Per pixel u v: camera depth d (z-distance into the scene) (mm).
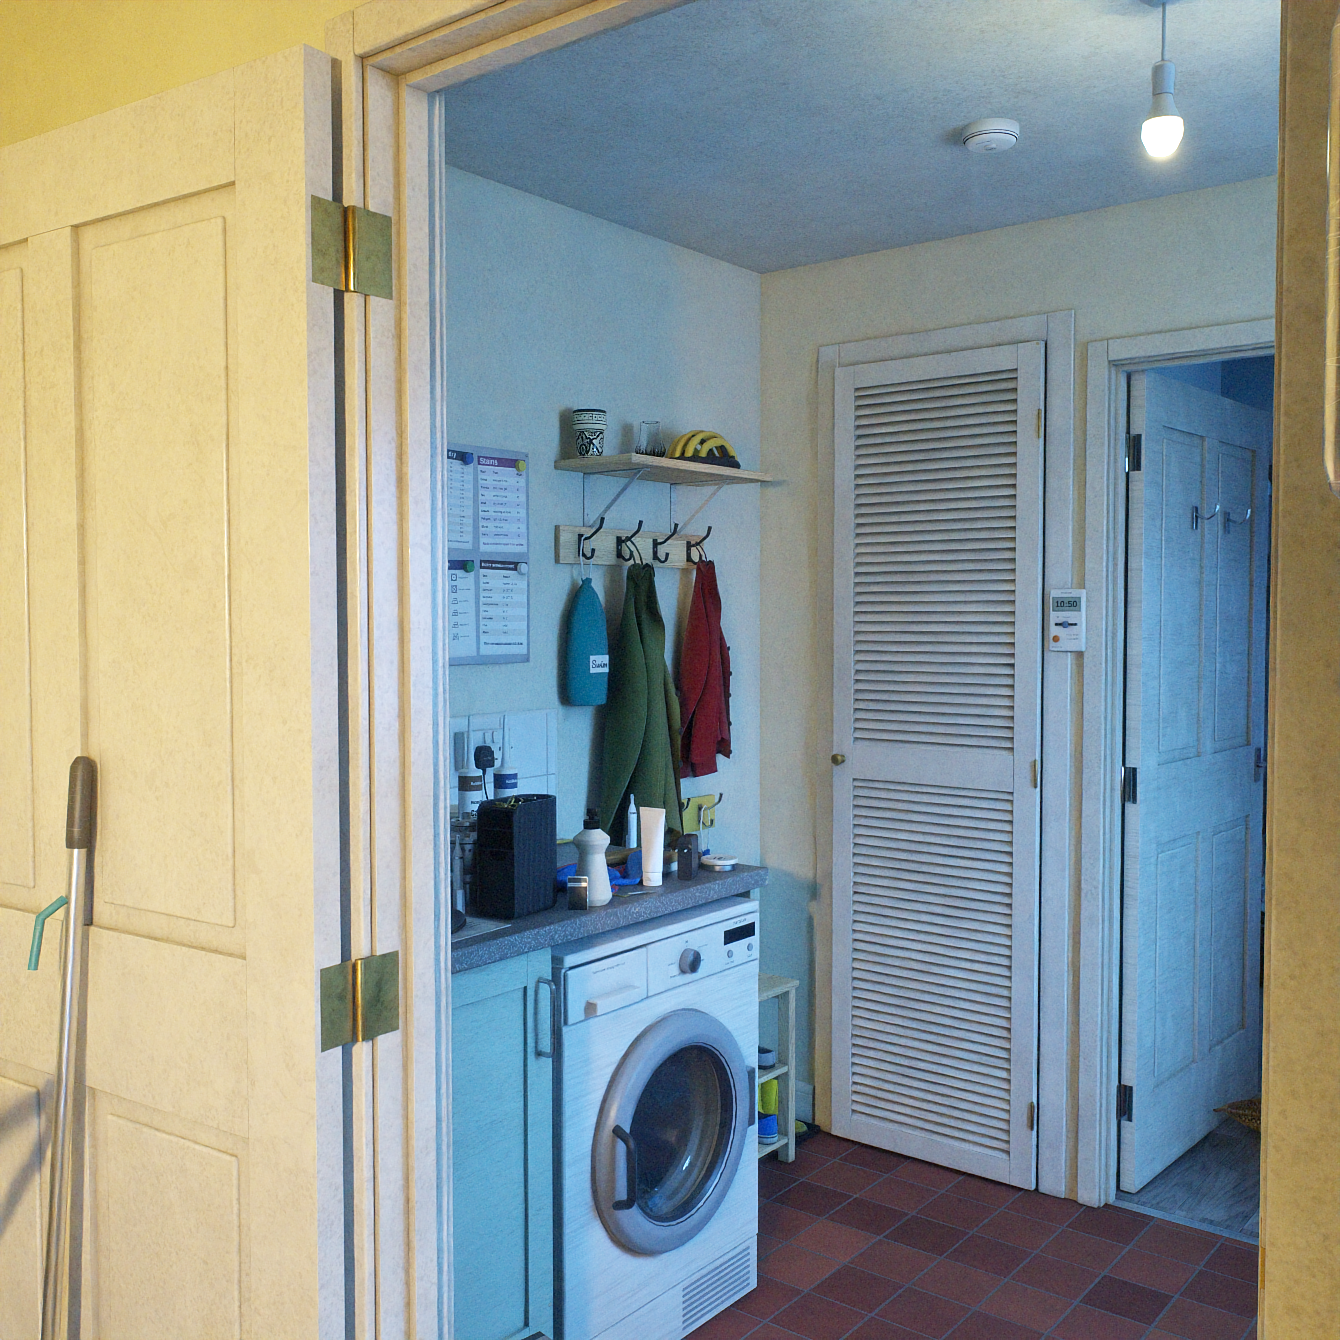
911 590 3455
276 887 1435
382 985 1476
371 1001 1464
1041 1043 3298
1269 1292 880
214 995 1499
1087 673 3195
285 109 1385
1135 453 3232
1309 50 841
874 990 3578
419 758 1494
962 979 3412
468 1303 2192
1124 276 3125
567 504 3162
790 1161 3501
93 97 1780
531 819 2343
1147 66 2335
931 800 3439
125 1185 1613
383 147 1448
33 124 1883
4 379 1696
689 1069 2708
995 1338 2650
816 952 3702
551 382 3109
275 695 1425
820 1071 3706
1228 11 2122
